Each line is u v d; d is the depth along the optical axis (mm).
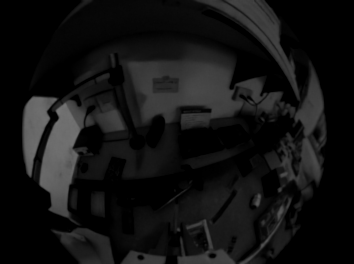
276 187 168
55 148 448
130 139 397
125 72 268
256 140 408
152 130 348
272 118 559
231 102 484
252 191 248
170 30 183
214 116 540
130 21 81
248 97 421
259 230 114
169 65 293
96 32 64
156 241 159
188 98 415
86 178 249
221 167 333
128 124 305
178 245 91
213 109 497
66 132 702
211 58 291
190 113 406
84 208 161
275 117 616
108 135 416
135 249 127
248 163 279
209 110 416
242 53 247
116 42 178
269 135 312
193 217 217
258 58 182
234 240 135
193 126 447
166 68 299
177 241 96
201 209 233
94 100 268
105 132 428
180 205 244
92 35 65
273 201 173
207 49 262
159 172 319
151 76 308
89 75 213
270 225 89
